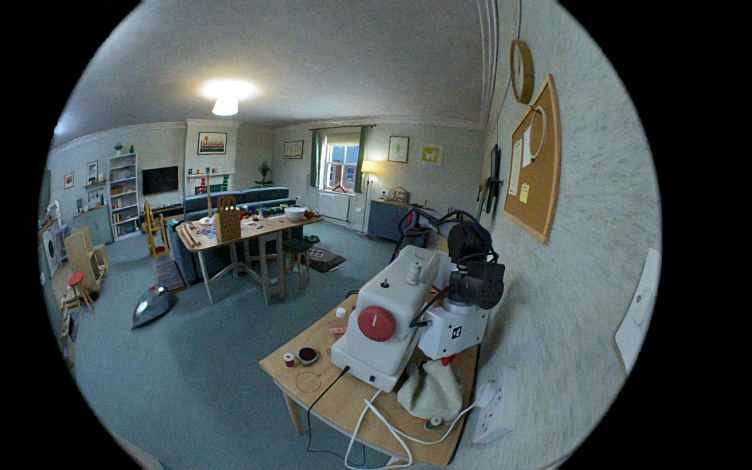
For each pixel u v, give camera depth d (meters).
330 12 0.739
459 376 0.410
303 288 2.055
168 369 0.711
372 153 3.812
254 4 0.510
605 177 0.081
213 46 0.871
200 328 1.198
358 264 2.755
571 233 0.184
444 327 0.287
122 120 1.328
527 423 0.089
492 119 1.487
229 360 1.016
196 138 3.251
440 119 2.845
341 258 2.807
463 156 2.870
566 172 0.204
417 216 0.565
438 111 2.586
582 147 0.131
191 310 1.350
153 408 0.362
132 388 0.362
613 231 0.069
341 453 0.552
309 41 1.135
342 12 0.740
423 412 0.294
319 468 0.444
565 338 0.124
